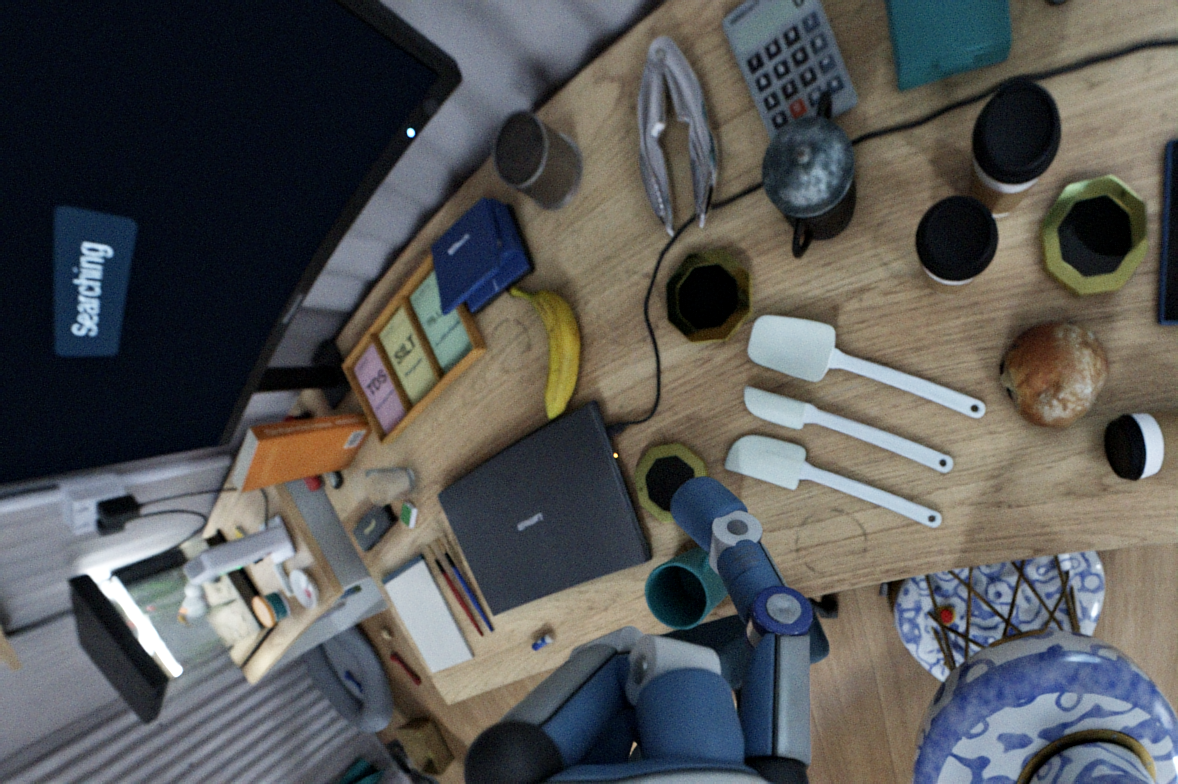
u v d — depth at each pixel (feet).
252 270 0.642
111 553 1.817
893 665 4.474
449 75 0.468
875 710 4.844
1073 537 1.434
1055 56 0.581
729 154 0.912
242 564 1.973
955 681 1.515
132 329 0.570
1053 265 0.906
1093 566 2.671
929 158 0.822
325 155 0.500
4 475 0.609
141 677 1.866
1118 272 0.859
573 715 0.297
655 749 0.288
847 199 0.852
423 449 1.801
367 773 7.610
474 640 2.515
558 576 2.035
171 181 0.384
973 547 1.579
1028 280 0.971
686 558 1.657
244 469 1.365
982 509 1.482
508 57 0.722
